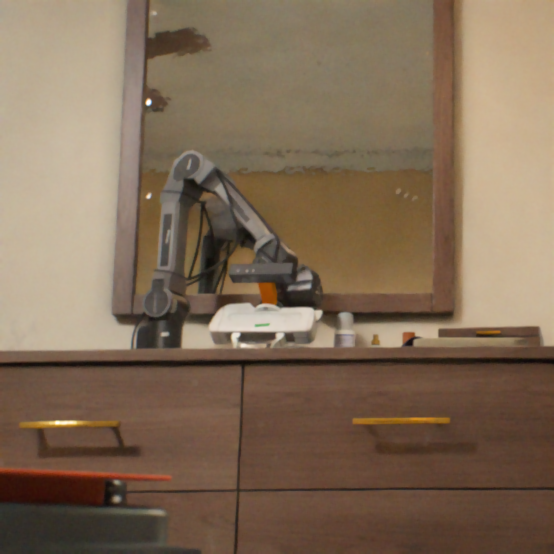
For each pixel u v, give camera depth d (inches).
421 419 92.91
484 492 93.33
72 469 94.63
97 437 95.09
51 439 95.17
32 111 119.98
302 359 95.54
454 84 119.38
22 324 115.55
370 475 93.85
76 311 115.66
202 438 94.83
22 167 118.80
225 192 107.54
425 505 93.26
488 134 118.20
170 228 108.21
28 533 39.52
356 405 95.02
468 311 114.58
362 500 93.47
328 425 94.75
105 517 40.77
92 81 120.47
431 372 95.39
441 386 95.14
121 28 121.55
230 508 93.64
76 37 121.47
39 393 95.95
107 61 120.87
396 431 94.50
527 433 94.18
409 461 93.99
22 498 41.26
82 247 116.96
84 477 40.72
